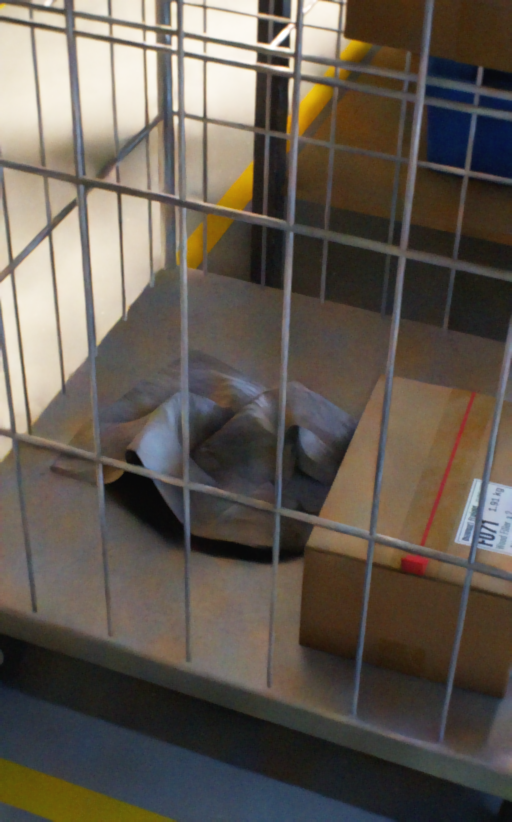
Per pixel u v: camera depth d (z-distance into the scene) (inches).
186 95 109.64
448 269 90.69
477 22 36.91
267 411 64.68
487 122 79.67
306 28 120.41
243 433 63.37
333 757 59.92
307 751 60.14
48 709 61.57
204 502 61.90
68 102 108.16
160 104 71.36
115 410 67.86
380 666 55.49
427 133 81.92
